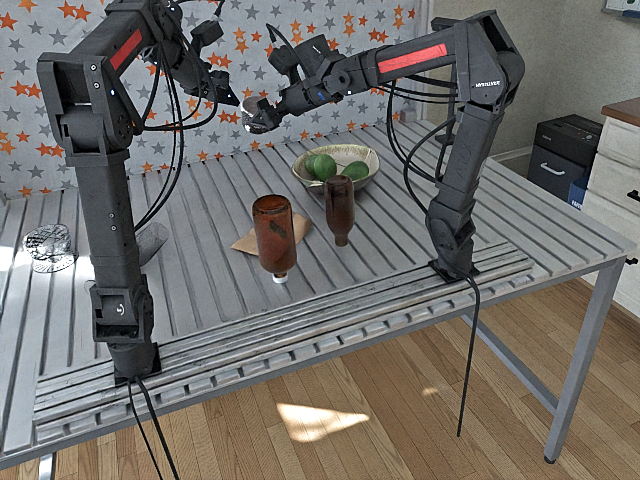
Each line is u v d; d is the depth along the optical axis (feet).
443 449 4.973
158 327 3.012
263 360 2.788
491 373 5.715
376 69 2.702
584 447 4.902
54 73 2.064
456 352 6.009
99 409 2.501
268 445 5.134
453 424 5.199
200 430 5.337
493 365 5.810
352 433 5.186
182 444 5.211
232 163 4.906
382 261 3.415
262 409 5.507
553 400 4.541
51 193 4.610
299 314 2.882
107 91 2.083
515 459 4.841
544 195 4.006
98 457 5.154
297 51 2.973
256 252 3.541
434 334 6.278
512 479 4.680
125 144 2.231
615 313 6.385
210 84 2.815
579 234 3.529
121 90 2.164
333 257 3.490
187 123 4.763
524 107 8.868
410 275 3.110
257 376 2.774
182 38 2.839
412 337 6.259
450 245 2.891
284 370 2.827
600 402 5.311
